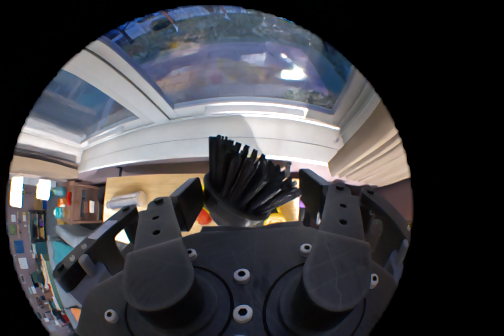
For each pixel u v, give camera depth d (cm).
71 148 58.3
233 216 9.6
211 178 10.3
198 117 46.4
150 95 33.5
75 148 61.4
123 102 34.5
